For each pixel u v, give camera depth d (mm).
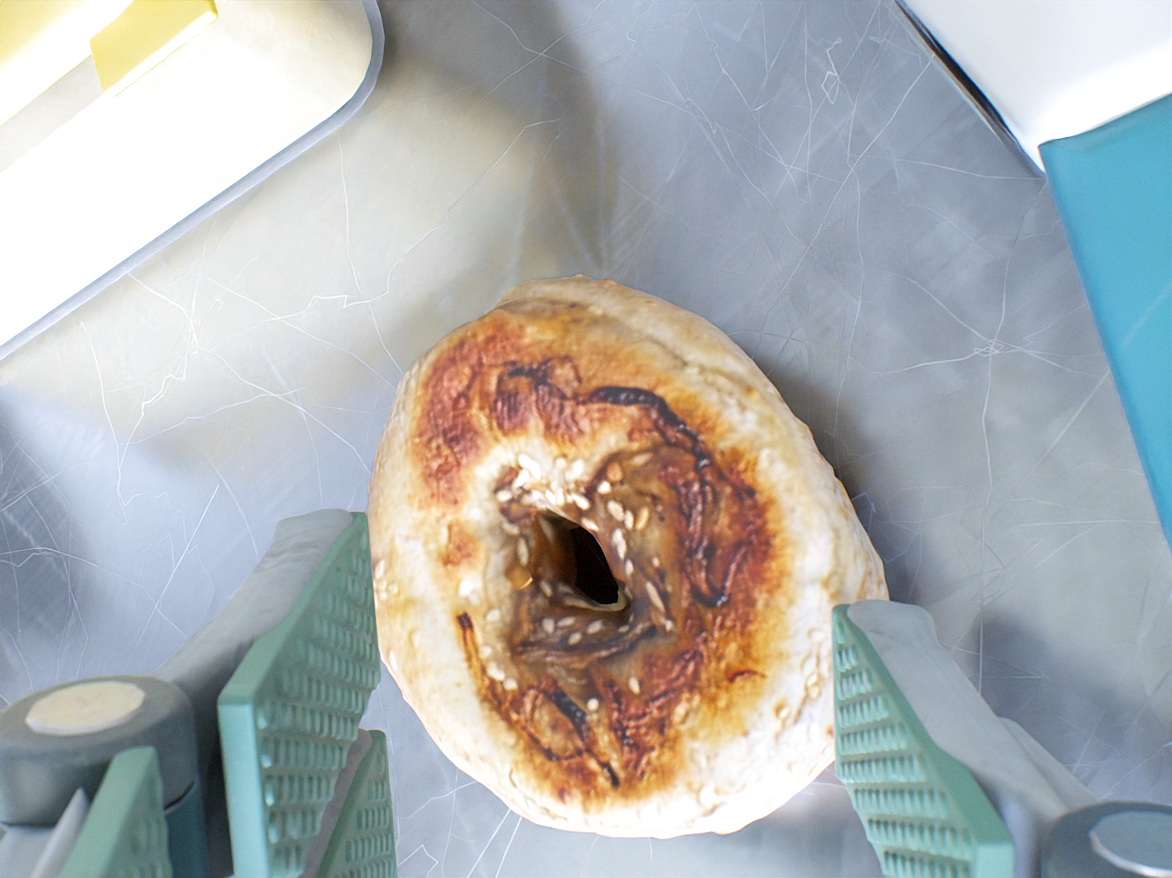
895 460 239
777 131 260
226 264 328
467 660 237
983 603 228
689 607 219
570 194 281
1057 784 159
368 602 202
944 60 223
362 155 312
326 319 310
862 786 191
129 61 235
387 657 249
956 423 234
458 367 246
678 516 222
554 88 287
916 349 240
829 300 249
